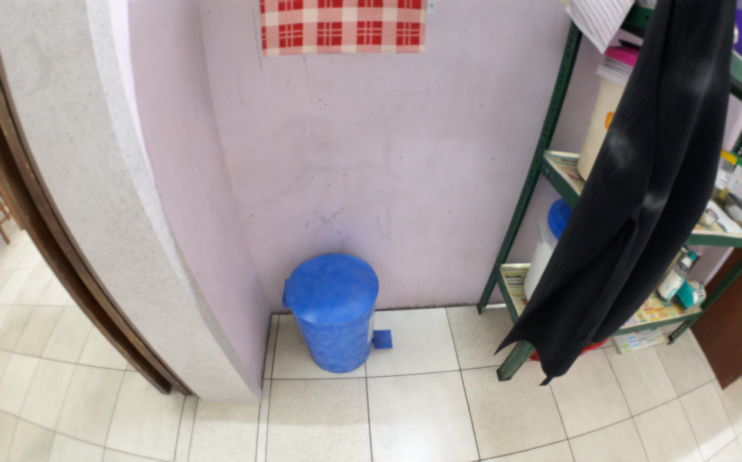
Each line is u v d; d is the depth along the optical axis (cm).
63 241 38.9
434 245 95.7
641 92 31.4
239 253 80.5
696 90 25.0
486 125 69.6
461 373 99.9
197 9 41.3
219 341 64.1
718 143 30.7
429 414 89.8
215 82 54.5
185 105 46.2
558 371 64.9
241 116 61.4
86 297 51.5
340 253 90.7
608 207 41.2
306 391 92.4
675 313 89.6
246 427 82.1
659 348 106.4
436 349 105.7
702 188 35.8
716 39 19.5
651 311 90.0
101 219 37.0
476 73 60.3
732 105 59.2
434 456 80.9
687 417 83.4
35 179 29.4
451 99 64.6
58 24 15.7
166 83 38.5
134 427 74.4
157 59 34.2
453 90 63.0
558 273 53.2
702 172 34.6
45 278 110.9
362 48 37.9
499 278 98.8
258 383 88.9
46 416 65.8
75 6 15.3
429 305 116.2
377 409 90.2
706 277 132.2
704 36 20.3
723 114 27.6
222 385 77.7
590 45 54.0
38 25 14.1
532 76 60.7
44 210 33.5
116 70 25.6
